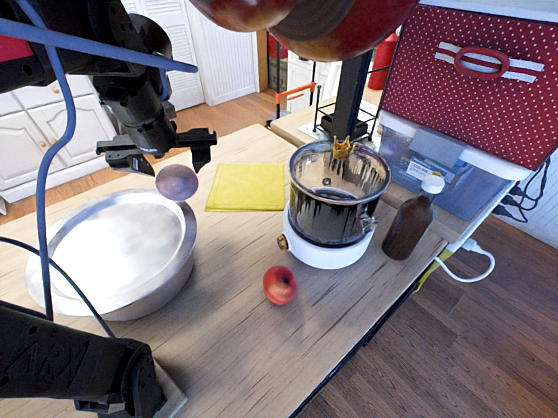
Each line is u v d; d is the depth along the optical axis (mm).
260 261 544
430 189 419
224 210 643
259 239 584
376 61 1066
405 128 590
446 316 1369
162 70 297
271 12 241
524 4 407
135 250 444
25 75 164
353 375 1187
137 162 412
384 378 1179
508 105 453
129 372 287
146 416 335
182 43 2585
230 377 402
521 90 431
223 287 505
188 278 518
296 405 379
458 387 1155
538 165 459
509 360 1228
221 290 500
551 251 1648
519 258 1613
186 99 2917
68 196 1995
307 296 492
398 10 273
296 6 329
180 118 2833
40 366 186
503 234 1741
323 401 1121
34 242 578
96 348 238
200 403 380
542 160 452
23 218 627
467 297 1440
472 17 433
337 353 425
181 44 2582
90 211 497
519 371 1197
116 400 270
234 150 823
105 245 451
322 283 510
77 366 219
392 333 1311
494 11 408
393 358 1234
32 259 416
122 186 706
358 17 286
